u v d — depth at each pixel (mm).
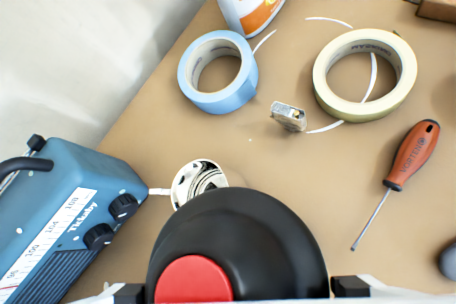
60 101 363
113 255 364
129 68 414
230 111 357
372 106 279
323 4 352
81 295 365
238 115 353
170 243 99
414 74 273
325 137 311
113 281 355
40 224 257
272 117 319
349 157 297
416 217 264
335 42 309
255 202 119
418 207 266
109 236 319
